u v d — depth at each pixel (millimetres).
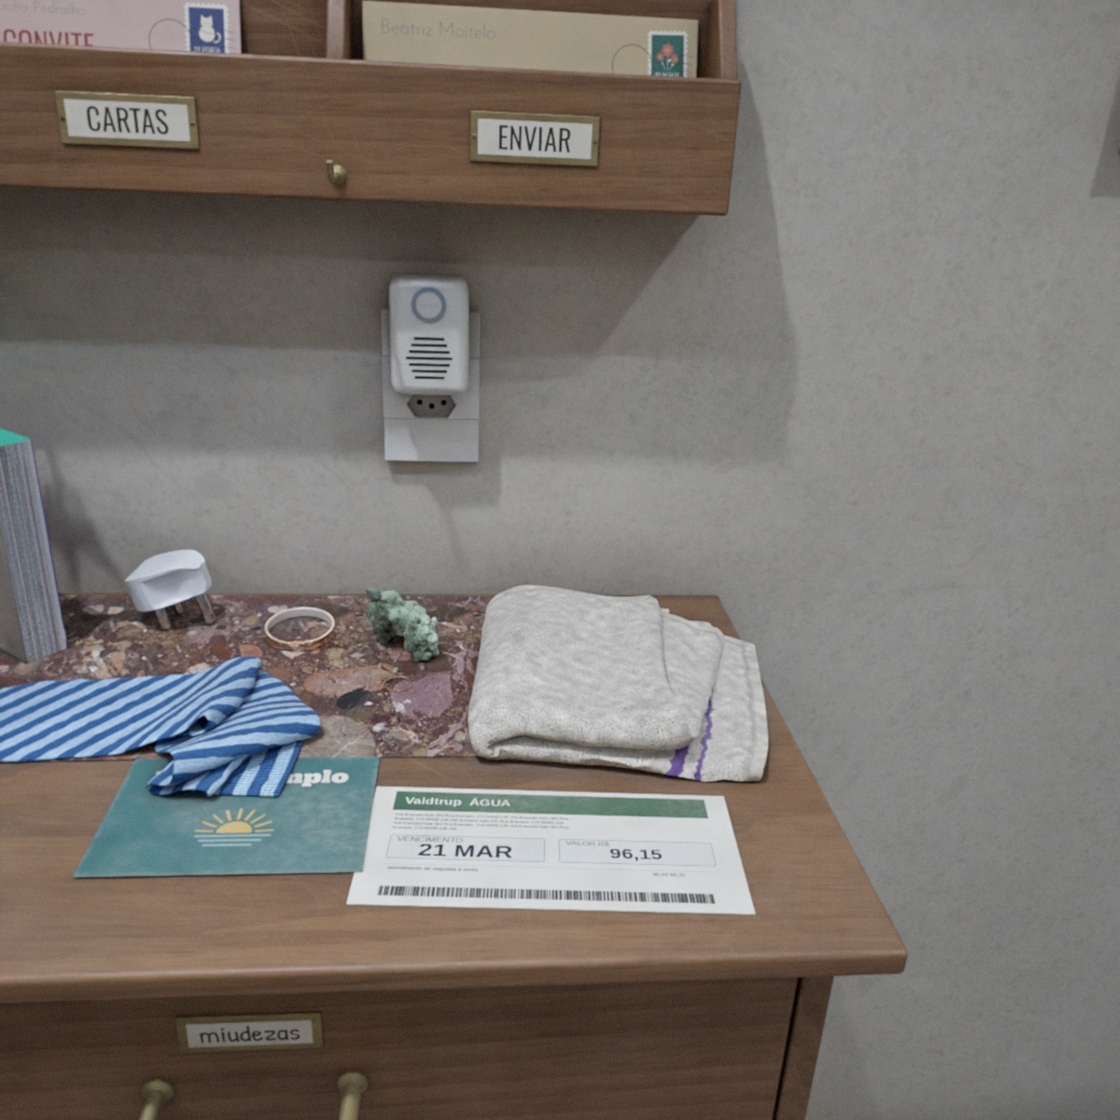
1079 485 862
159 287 736
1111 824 1018
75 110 615
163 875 516
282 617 786
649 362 788
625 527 843
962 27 710
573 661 683
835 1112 1159
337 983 468
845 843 566
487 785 602
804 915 511
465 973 472
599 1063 533
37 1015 488
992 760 973
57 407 764
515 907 507
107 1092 513
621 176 658
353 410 784
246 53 669
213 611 797
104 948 471
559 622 729
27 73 606
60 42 649
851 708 935
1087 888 1051
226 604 810
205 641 751
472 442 793
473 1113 541
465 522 829
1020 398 825
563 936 491
